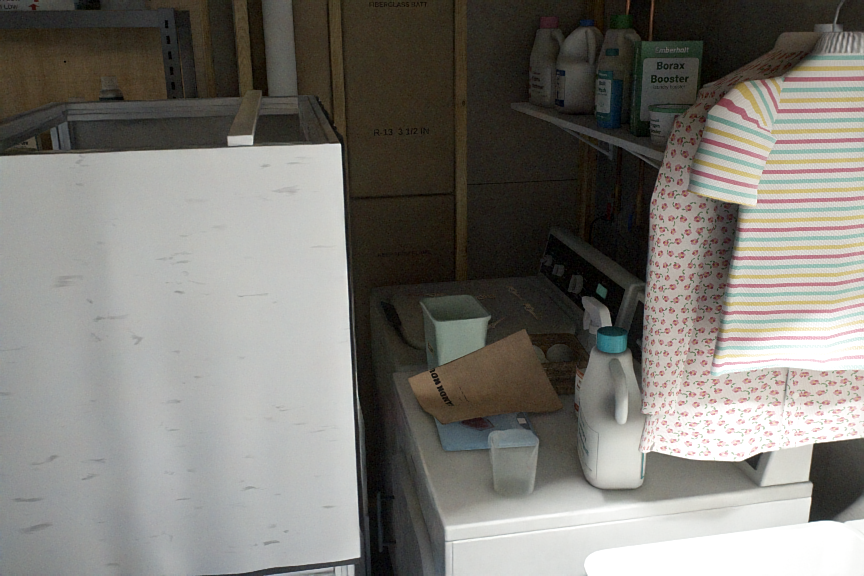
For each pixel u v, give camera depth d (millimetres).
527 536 1473
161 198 1155
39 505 1253
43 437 1224
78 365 1205
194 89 2543
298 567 1380
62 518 1268
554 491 1543
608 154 2752
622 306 2202
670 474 1596
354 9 2594
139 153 1132
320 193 1191
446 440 1702
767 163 1098
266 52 2472
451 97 2733
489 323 2367
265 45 2471
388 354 2308
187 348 1226
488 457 1666
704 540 1467
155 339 1215
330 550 1371
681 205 1186
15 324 1167
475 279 3030
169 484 1288
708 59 2097
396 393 2010
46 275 1157
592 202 2930
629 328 2143
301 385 1275
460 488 1557
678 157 1168
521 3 2764
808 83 1072
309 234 1206
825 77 1072
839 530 1504
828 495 1737
